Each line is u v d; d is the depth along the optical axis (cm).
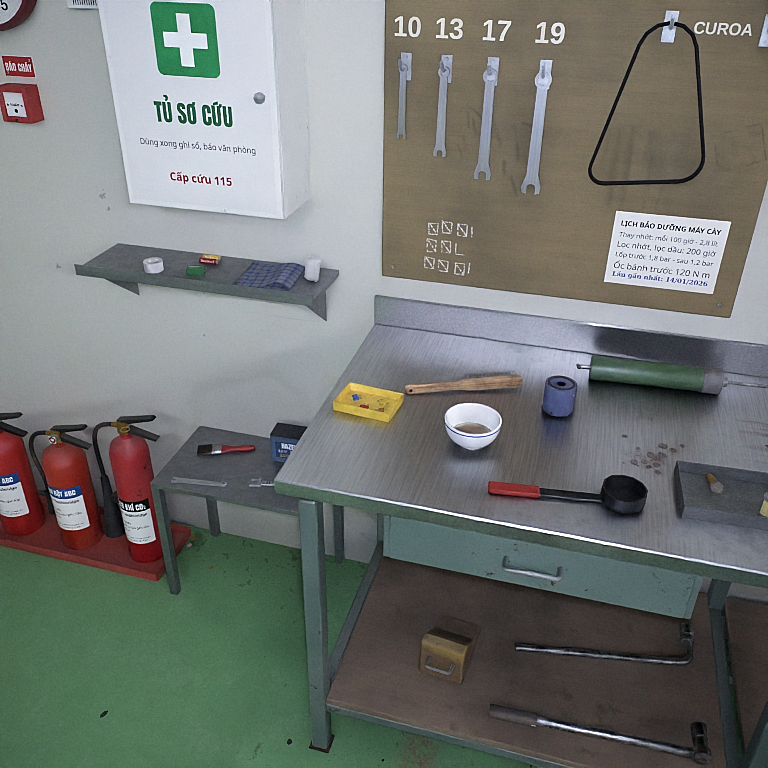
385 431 159.9
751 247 168.4
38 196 213.4
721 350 180.3
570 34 155.6
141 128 174.3
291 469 148.5
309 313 208.2
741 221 164.5
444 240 185.1
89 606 232.9
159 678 211.1
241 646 220.7
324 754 192.4
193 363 228.1
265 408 229.1
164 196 181.4
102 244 215.6
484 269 186.0
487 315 192.3
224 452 226.8
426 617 204.8
